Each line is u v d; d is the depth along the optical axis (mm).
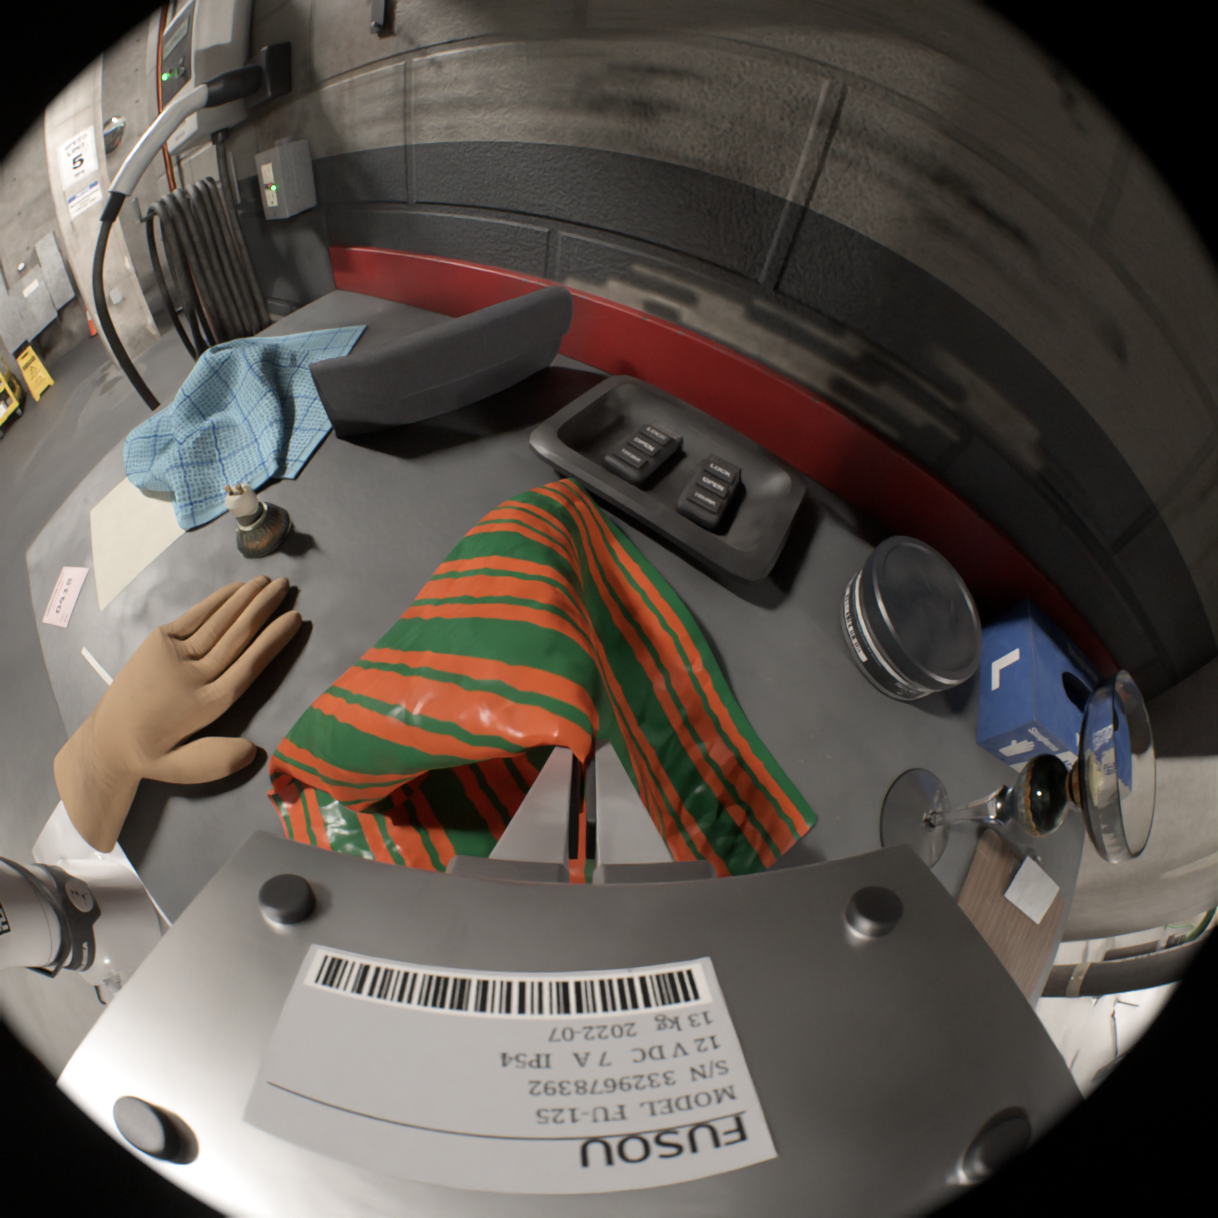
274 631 230
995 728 235
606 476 296
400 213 367
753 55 117
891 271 204
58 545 244
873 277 217
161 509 280
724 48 121
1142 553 160
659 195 253
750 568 270
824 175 176
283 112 250
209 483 282
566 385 393
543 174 275
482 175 295
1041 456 210
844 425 310
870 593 254
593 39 144
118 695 164
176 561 258
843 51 81
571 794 87
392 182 331
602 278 343
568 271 353
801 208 207
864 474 330
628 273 327
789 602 297
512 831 70
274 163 286
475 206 329
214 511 281
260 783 198
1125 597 194
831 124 140
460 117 242
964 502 281
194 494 268
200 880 158
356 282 471
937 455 283
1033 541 257
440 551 288
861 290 230
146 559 255
